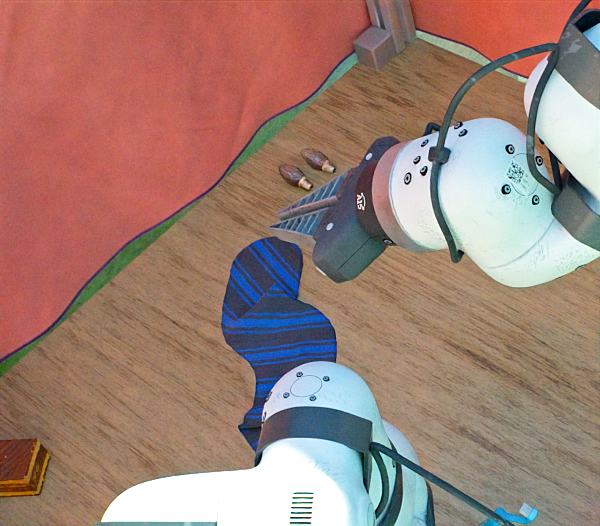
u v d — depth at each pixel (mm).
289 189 1431
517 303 1281
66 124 1256
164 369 1290
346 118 1494
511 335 1256
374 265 1340
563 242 758
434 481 756
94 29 1213
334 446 728
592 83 682
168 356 1300
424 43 1562
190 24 1323
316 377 767
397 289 1315
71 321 1349
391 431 900
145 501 714
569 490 1136
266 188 1438
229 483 716
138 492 724
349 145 1464
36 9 1157
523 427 1185
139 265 1388
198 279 1363
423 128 1465
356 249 821
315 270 1347
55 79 1217
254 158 1472
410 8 1531
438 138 721
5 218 1235
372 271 1335
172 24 1297
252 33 1409
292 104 1514
